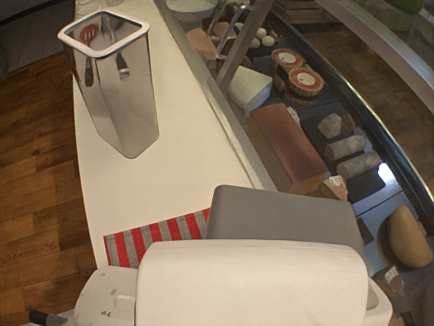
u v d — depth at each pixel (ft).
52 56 7.238
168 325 0.213
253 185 1.764
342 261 0.228
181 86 2.261
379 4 8.043
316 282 0.218
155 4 3.057
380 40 0.967
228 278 0.220
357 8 1.095
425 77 0.837
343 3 1.104
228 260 0.228
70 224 4.571
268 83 3.119
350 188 2.546
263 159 2.602
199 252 0.237
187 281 0.220
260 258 0.229
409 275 2.108
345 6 1.085
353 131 2.996
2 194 4.739
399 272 2.129
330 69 3.599
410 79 0.896
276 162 2.362
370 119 3.129
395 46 0.931
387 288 1.955
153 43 2.603
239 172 1.849
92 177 1.769
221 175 1.830
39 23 8.601
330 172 2.679
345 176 2.517
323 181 2.455
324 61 3.586
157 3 3.053
